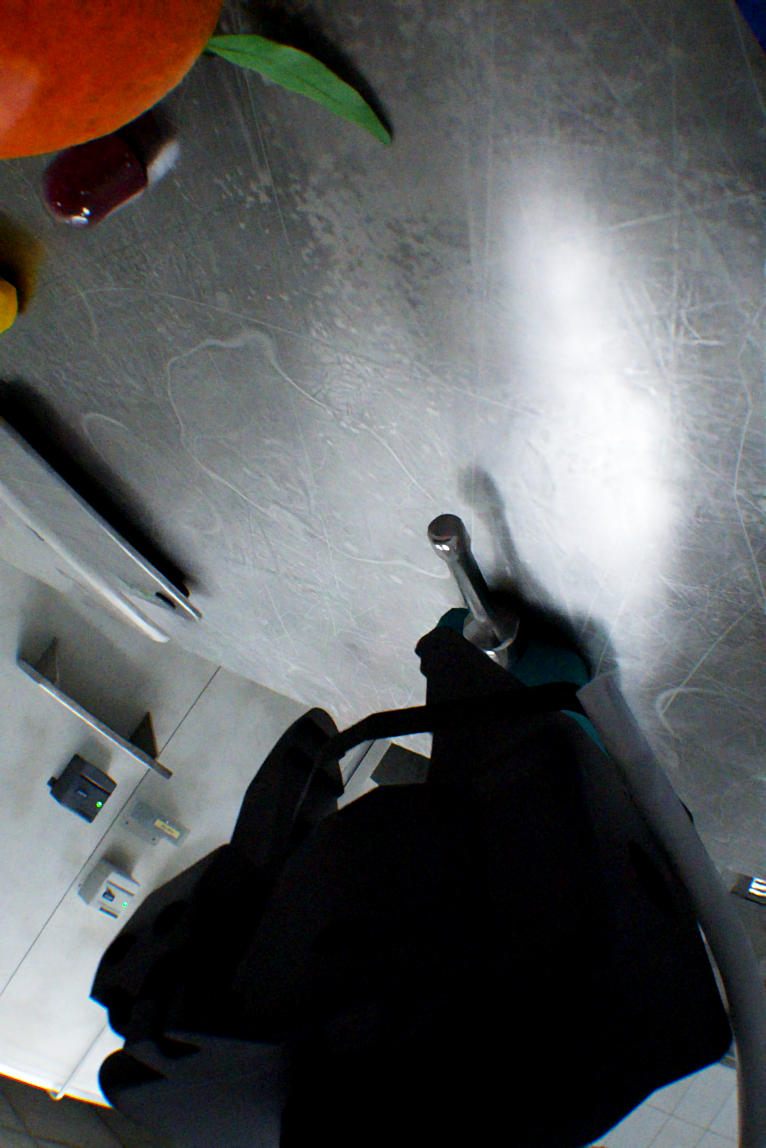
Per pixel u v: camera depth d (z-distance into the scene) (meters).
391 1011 0.062
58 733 2.164
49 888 2.168
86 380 0.355
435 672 0.134
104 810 2.289
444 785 0.088
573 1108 0.071
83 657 2.200
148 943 0.089
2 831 2.052
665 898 0.082
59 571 0.940
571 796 0.078
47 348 0.350
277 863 0.117
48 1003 2.169
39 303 0.311
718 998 0.073
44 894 2.156
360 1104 0.065
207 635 0.720
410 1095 0.067
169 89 0.119
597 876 0.067
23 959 2.105
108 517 0.524
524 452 0.214
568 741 0.087
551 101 0.120
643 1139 2.771
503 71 0.119
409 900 0.073
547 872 0.070
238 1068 0.067
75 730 2.201
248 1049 0.065
